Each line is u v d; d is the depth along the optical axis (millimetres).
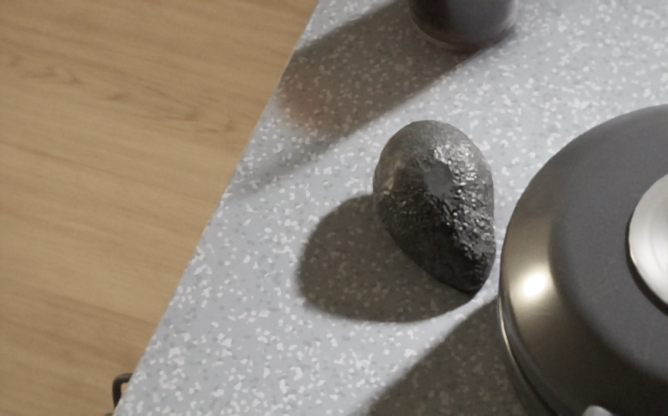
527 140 1081
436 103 1099
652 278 881
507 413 977
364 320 1013
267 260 1038
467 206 1008
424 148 1015
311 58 1122
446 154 1012
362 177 1069
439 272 1013
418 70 1114
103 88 2299
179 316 1018
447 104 1099
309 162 1077
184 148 2241
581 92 1101
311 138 1087
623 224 903
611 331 869
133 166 2227
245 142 2243
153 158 2233
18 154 2243
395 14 1141
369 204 1058
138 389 992
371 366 996
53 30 2357
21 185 2216
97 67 2319
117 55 2330
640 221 900
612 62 1114
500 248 1038
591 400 869
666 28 1128
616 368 863
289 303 1021
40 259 2152
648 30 1127
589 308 877
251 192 1065
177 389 991
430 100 1101
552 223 910
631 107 1093
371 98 1103
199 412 982
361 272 1031
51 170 2227
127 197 2201
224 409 983
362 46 1127
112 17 2367
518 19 1136
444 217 1004
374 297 1021
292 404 984
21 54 2335
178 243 2160
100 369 2064
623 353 863
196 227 2172
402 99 1102
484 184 1018
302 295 1023
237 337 1009
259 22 2355
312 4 2370
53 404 2040
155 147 2243
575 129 1085
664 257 888
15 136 2259
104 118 2271
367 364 996
